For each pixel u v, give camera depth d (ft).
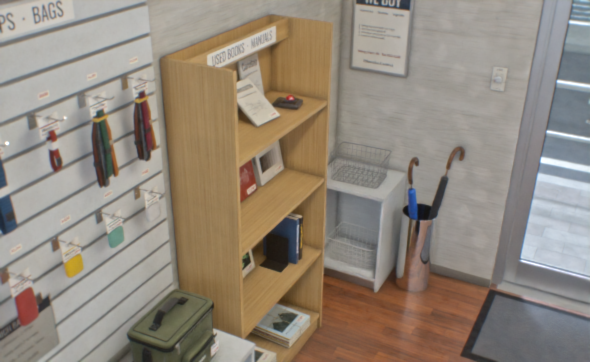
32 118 5.984
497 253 12.599
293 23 9.357
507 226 12.270
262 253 10.704
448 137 11.850
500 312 12.096
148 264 8.136
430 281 12.934
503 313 12.072
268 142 8.273
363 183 12.054
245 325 9.115
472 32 10.882
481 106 11.336
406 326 11.719
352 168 12.636
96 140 6.498
